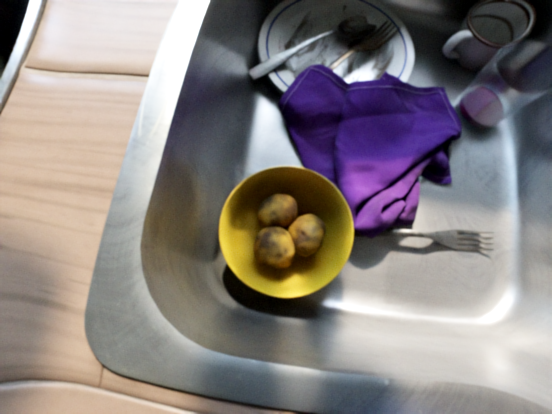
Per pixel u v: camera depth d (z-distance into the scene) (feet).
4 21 3.847
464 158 1.195
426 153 1.092
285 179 1.065
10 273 0.580
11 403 0.527
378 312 1.039
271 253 0.958
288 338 0.709
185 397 0.525
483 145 1.208
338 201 0.999
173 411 0.520
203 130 0.837
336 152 1.146
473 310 1.044
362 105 1.124
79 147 0.649
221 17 0.847
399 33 1.258
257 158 1.194
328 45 1.293
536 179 1.050
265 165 1.190
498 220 1.126
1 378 0.535
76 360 0.539
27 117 0.672
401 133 1.172
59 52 0.718
